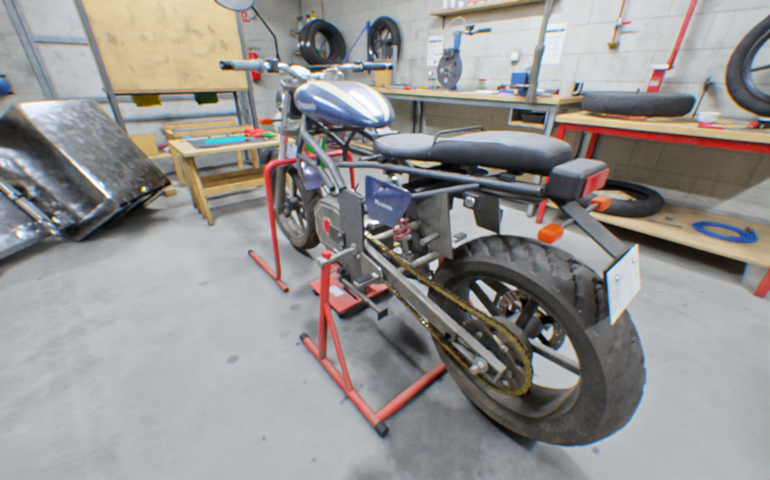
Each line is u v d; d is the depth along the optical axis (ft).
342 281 4.156
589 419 2.468
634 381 2.311
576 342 2.387
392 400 3.628
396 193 2.959
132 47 9.177
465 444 3.293
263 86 17.792
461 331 2.980
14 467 3.068
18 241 6.165
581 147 9.131
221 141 8.105
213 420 3.499
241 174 9.307
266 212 8.760
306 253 6.775
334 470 3.067
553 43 8.904
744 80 5.967
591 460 3.166
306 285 5.749
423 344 4.512
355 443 3.293
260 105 18.038
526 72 7.238
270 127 18.819
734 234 6.418
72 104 6.806
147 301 5.310
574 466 3.116
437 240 2.998
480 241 2.999
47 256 6.578
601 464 3.134
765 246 5.971
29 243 6.347
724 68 6.683
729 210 7.234
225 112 17.068
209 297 5.418
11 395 3.749
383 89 11.323
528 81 7.379
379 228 4.420
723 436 3.389
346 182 11.255
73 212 6.763
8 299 5.327
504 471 3.071
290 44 17.935
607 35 7.972
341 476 3.022
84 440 3.298
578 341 2.354
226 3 3.573
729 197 7.174
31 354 4.295
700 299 5.480
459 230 7.842
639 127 6.040
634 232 7.822
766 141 4.927
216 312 5.080
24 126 5.977
